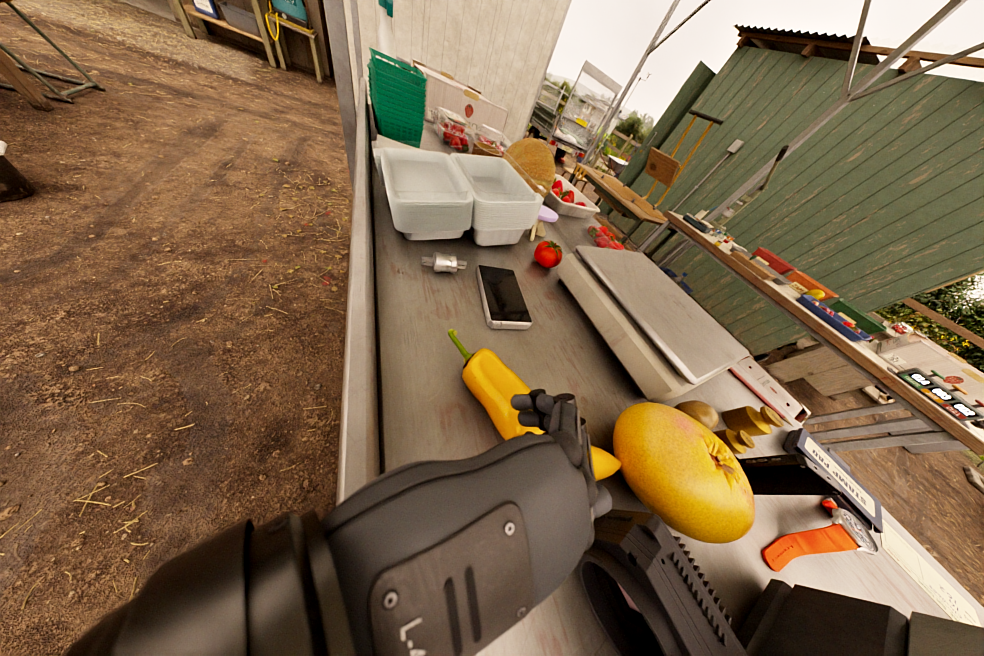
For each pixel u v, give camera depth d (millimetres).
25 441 591
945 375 917
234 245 1153
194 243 1084
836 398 2605
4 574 482
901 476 2093
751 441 276
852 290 1974
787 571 227
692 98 2948
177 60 2143
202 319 901
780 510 272
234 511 639
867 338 1033
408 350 230
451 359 241
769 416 301
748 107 2456
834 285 2051
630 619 142
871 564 270
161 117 1559
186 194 1235
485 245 404
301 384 883
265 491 682
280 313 1024
